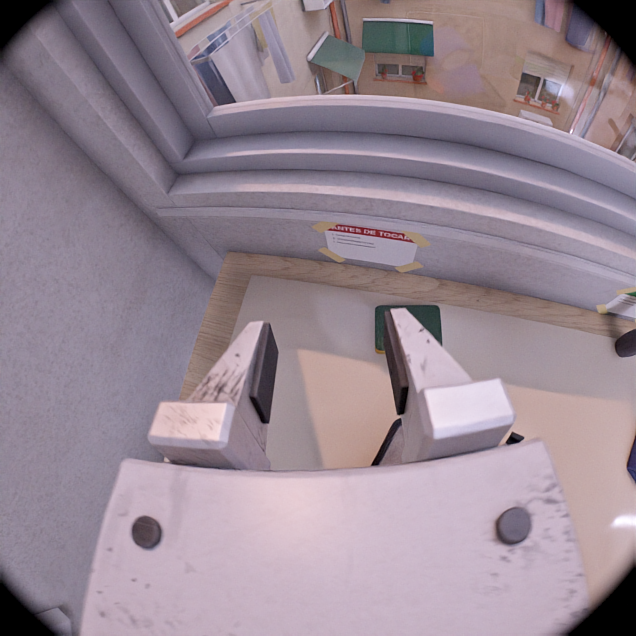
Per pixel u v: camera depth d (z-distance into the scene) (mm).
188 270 629
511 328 398
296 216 384
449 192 305
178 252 585
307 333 462
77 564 319
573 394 339
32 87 180
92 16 145
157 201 422
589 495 274
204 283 697
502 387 52
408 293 452
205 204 409
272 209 386
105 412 440
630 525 218
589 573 214
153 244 509
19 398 271
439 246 371
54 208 294
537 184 255
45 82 179
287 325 473
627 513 231
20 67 145
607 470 277
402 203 315
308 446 405
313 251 478
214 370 76
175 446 55
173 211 433
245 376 73
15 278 256
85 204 344
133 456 511
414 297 448
